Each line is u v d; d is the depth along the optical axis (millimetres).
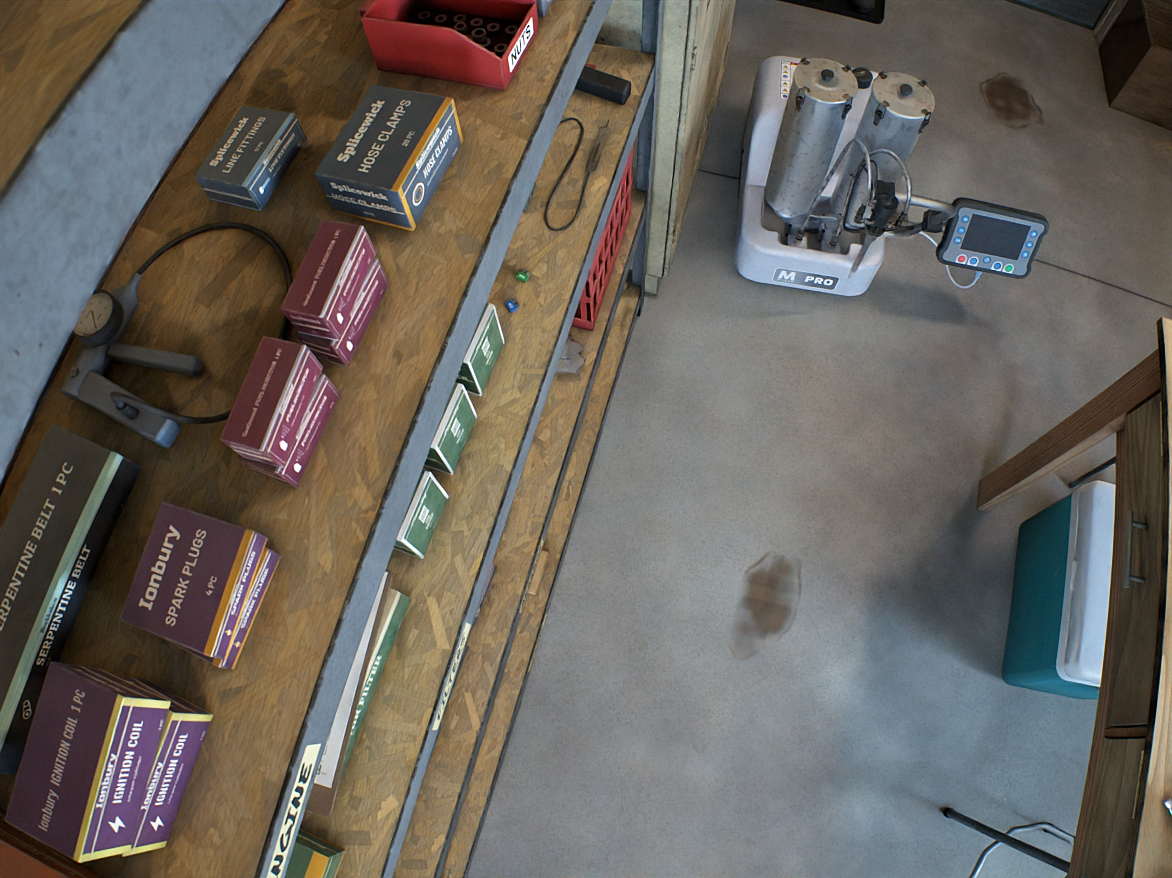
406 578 985
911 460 2023
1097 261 2258
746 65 2596
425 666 942
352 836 862
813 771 1733
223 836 492
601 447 2066
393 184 630
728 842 1679
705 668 1840
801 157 1778
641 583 1925
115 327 618
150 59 229
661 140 1622
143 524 585
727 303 2221
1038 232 1795
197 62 254
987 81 2572
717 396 2111
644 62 1321
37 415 627
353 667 876
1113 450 2009
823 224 2101
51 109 201
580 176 1222
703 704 1807
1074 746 1706
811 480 2012
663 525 1980
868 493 1993
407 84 757
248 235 691
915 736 1750
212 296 666
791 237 2089
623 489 2020
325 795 820
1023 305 2198
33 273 208
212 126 751
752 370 2138
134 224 704
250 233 691
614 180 1223
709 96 2022
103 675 460
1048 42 2674
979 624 1847
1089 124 2496
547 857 1680
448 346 641
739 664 1840
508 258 1165
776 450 2047
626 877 1656
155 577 518
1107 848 943
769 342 2169
